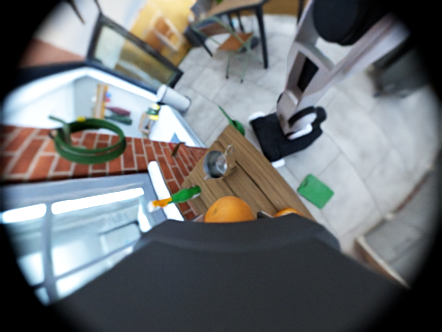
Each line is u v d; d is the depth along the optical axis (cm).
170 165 59.1
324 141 60.2
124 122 180.4
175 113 178.8
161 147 64.4
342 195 48.9
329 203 56.2
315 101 19.7
